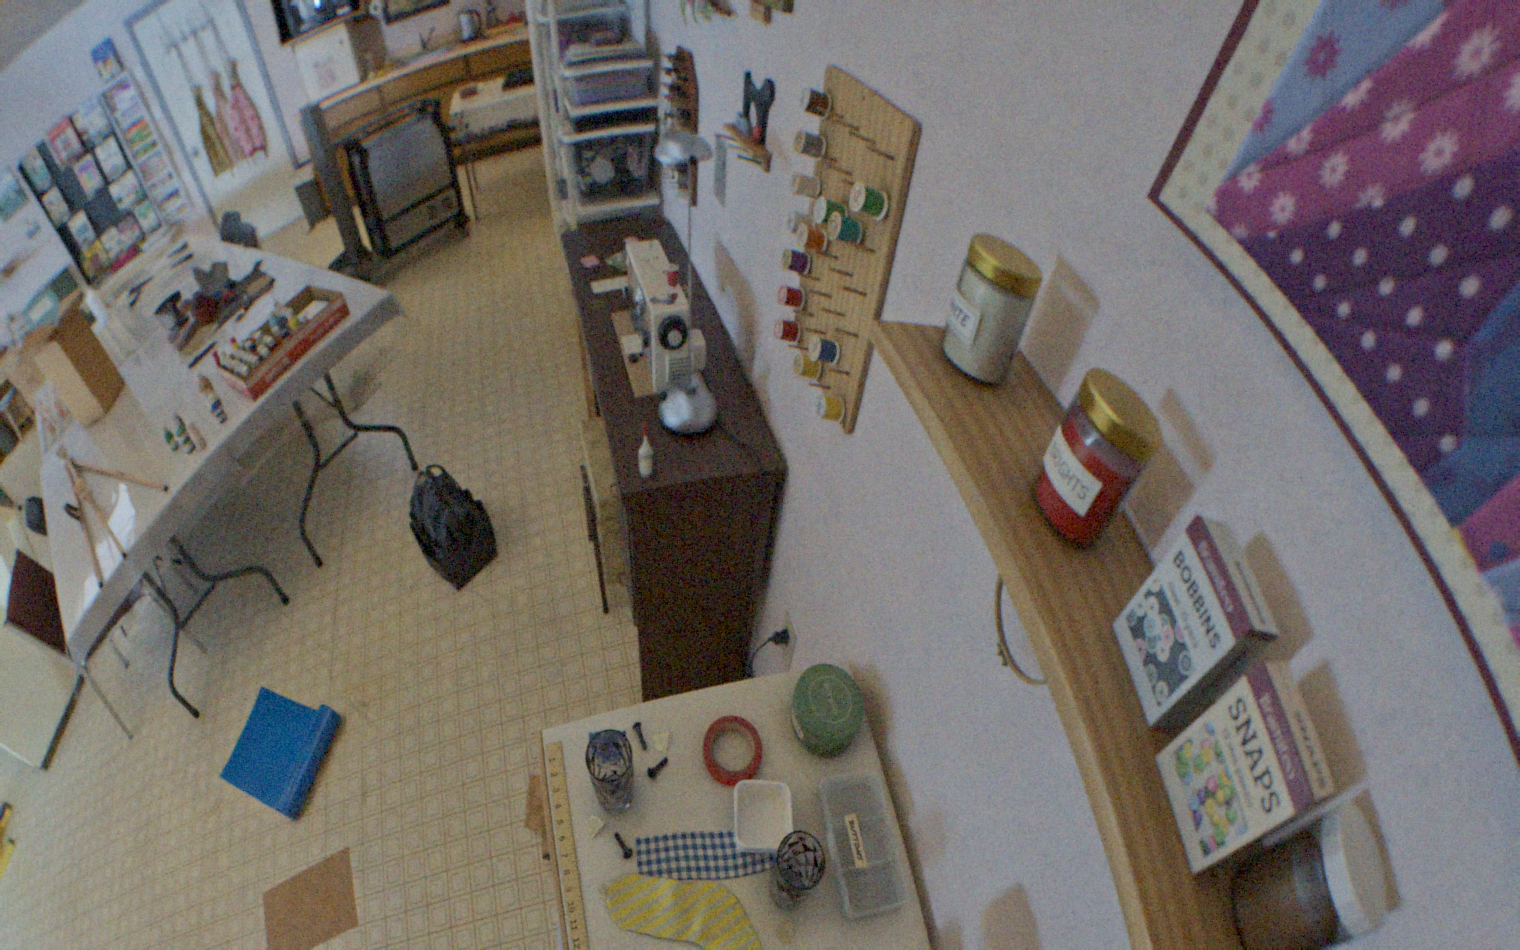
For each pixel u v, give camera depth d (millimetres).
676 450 1155
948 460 391
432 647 1952
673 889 936
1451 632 121
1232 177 142
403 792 1825
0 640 1486
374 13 1990
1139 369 300
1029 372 415
